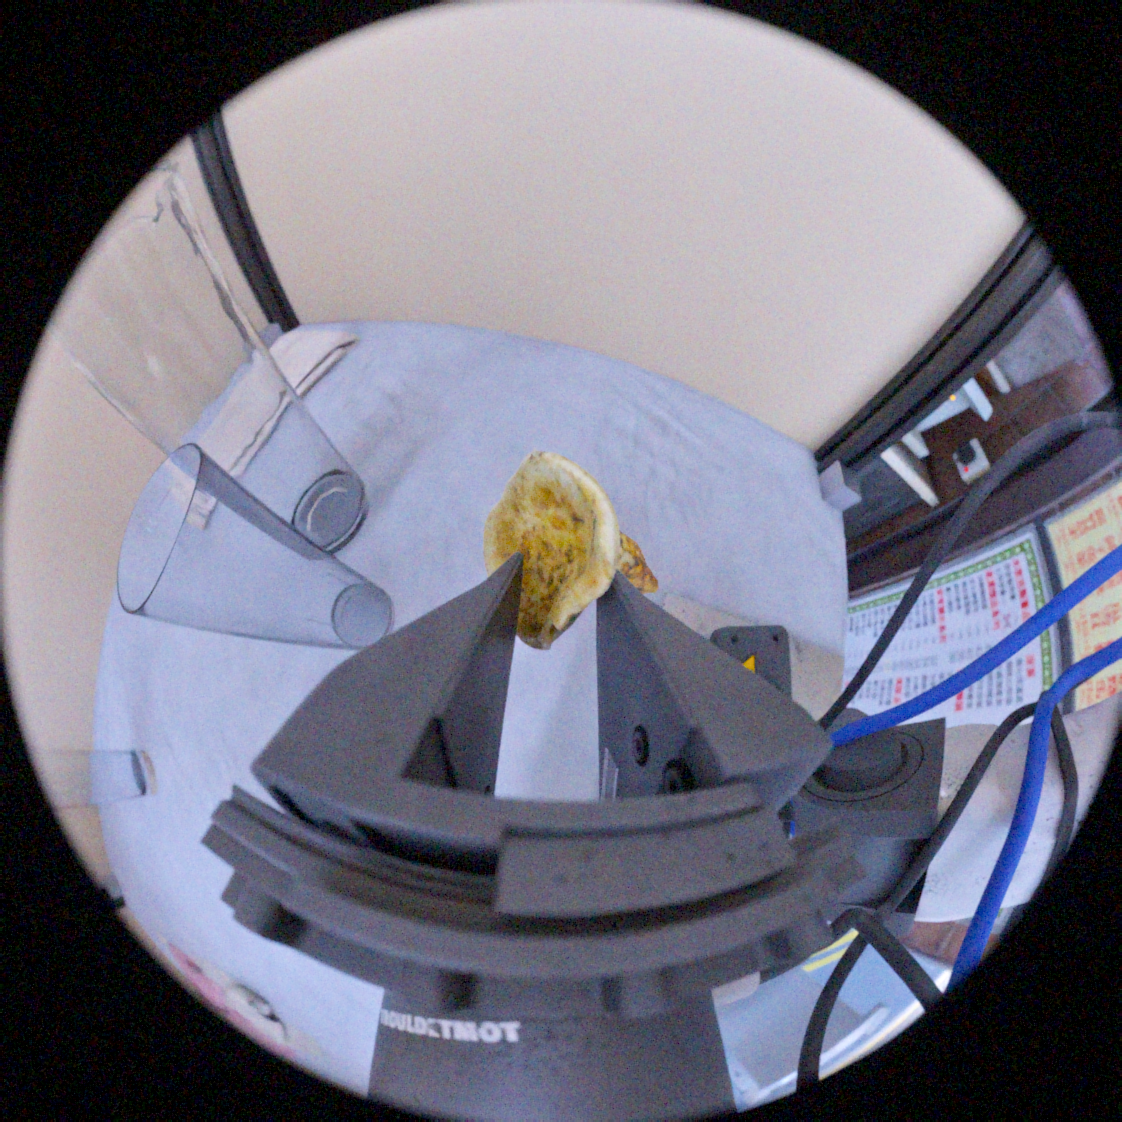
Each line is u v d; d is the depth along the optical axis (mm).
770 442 291
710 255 162
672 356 276
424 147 90
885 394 176
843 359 184
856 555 693
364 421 242
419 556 205
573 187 135
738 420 294
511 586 76
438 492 224
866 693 465
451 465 233
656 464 255
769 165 67
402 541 208
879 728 67
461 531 215
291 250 174
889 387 169
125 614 122
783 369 231
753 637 191
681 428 275
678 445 266
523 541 103
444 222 175
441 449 238
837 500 260
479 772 52
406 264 225
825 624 223
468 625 52
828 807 59
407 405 252
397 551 205
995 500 230
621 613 70
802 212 90
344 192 118
